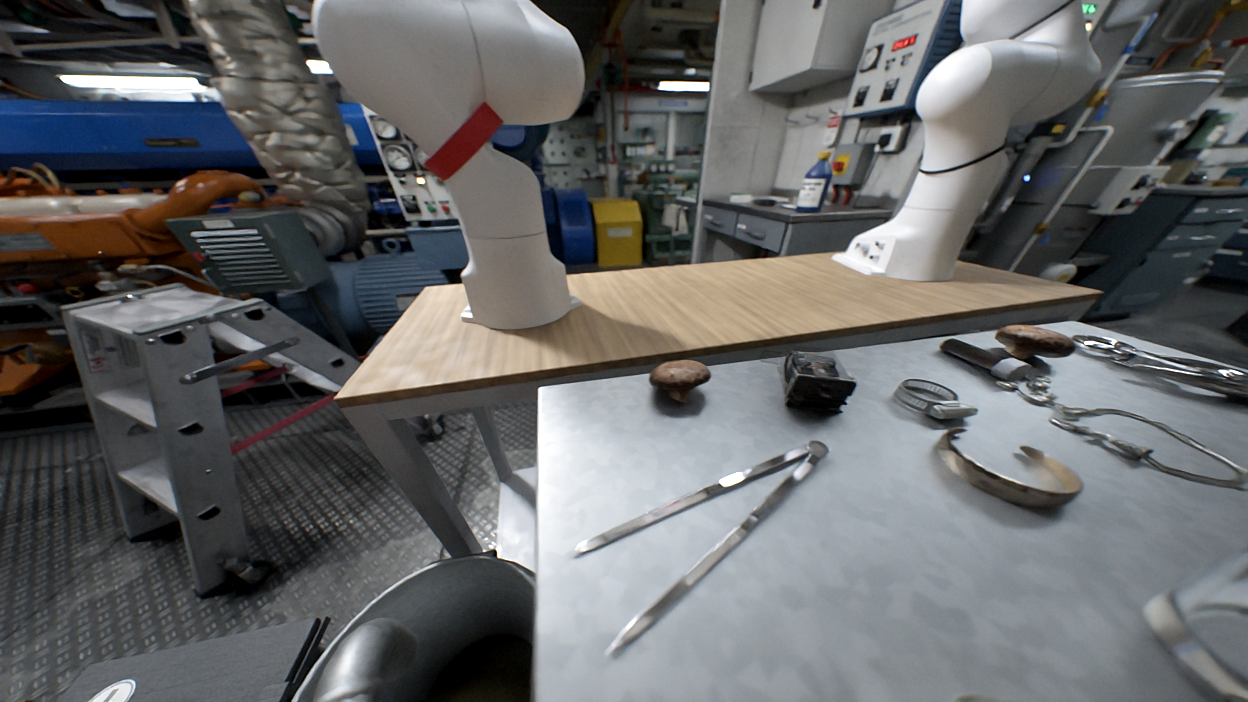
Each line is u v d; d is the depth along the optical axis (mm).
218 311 725
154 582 877
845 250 1353
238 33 1269
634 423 241
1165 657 123
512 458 1231
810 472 200
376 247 2927
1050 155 1605
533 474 1002
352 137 2333
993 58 436
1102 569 150
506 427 1381
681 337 437
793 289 596
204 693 407
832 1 1141
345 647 207
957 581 147
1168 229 1747
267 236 1137
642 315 504
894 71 1105
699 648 128
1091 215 1604
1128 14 1525
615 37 2441
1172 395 258
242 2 1245
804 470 196
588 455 215
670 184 3429
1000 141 495
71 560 932
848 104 1282
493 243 409
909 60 1057
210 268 1157
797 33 1279
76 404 1343
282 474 1186
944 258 602
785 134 1787
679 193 3517
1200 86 1311
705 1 2448
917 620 135
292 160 1476
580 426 240
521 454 1248
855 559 156
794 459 209
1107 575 148
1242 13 1496
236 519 828
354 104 2302
